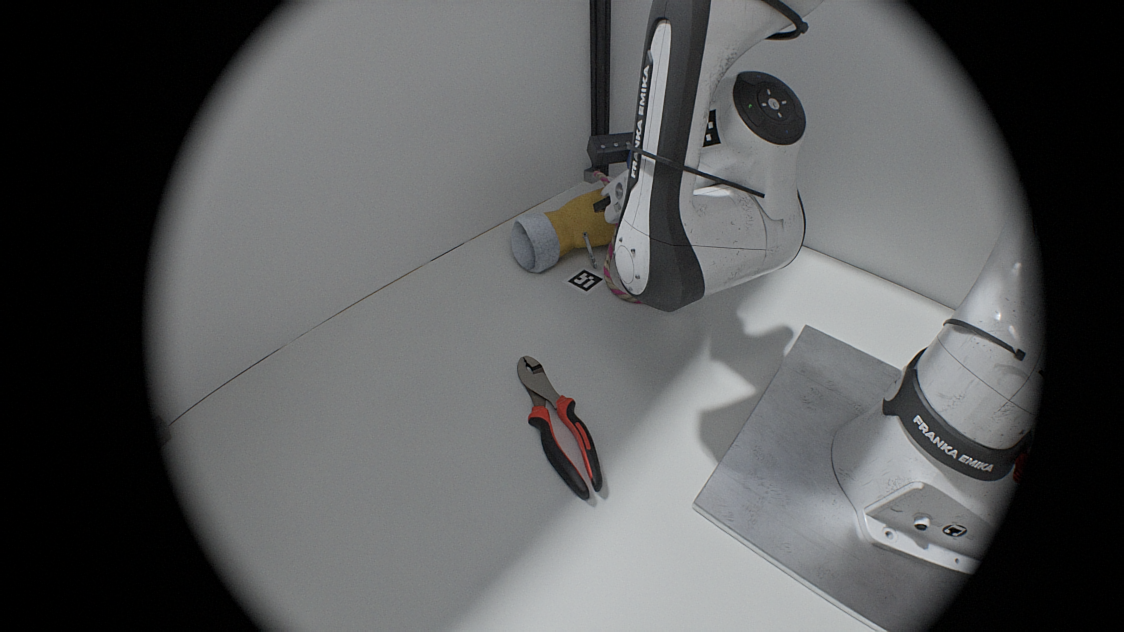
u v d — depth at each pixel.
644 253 0.312
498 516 0.379
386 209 0.580
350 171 0.512
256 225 0.447
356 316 0.587
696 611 0.317
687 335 0.553
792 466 0.397
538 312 0.589
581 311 0.590
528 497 0.392
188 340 0.429
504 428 0.449
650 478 0.406
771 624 0.306
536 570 0.343
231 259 0.439
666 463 0.418
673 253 0.299
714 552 0.352
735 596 0.324
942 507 0.295
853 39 0.484
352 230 0.553
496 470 0.413
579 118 0.807
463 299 0.612
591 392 0.484
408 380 0.499
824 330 0.558
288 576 0.326
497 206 0.749
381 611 0.313
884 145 0.538
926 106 0.470
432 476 0.407
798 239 0.343
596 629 0.309
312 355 0.530
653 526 0.371
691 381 0.495
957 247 0.540
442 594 0.327
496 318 0.581
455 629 0.307
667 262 0.303
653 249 0.304
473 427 0.450
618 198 0.497
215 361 0.469
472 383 0.496
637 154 0.296
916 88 0.466
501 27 0.576
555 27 0.651
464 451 0.429
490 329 0.564
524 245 0.673
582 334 0.556
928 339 0.542
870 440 0.352
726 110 0.290
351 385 0.493
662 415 0.460
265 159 0.421
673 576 0.339
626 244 0.328
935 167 0.506
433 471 0.412
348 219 0.541
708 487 0.384
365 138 0.506
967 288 0.558
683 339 0.547
